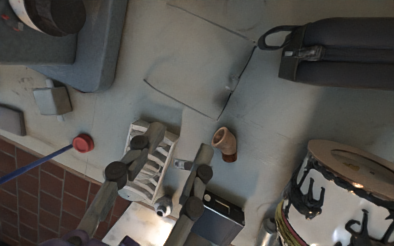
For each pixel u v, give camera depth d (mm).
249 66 258
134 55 287
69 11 185
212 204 317
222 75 270
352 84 144
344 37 134
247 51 253
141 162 122
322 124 264
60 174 1592
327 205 188
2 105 380
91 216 92
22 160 1634
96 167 384
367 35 131
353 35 133
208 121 298
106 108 330
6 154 1652
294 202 216
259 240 329
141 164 123
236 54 257
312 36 147
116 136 346
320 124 264
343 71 141
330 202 186
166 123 315
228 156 282
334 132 264
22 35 187
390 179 210
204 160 132
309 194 202
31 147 404
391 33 128
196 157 136
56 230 1885
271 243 317
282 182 307
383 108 242
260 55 251
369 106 244
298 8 225
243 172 316
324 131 266
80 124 355
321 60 149
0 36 171
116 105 324
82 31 248
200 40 260
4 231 2107
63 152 356
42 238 1990
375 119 248
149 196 349
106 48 252
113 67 284
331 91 248
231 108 283
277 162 297
